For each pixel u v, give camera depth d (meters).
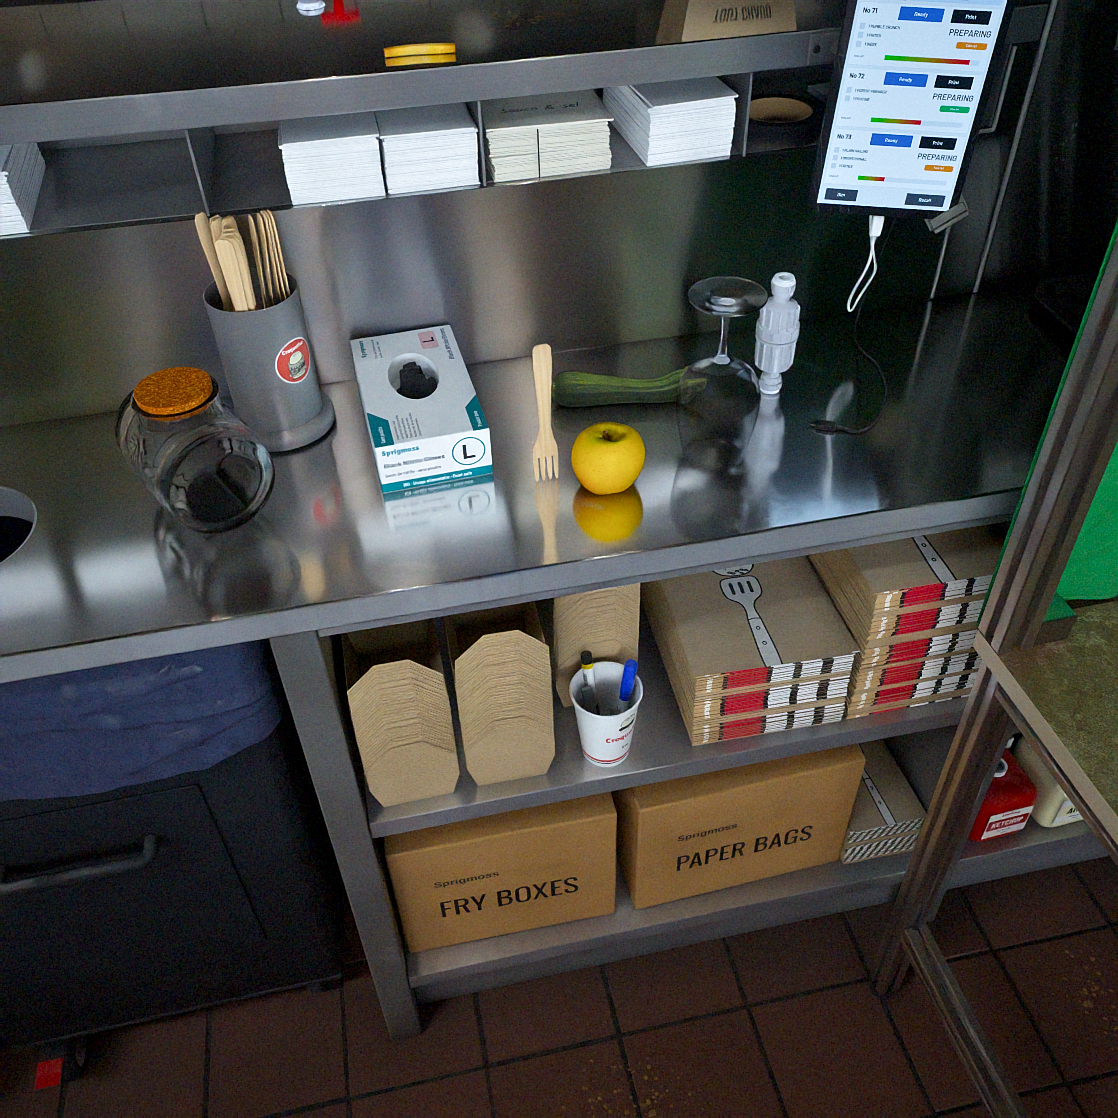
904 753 1.598
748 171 1.169
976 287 1.339
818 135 1.186
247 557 1.009
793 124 1.159
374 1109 1.501
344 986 1.634
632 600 1.197
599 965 1.648
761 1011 1.588
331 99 1.029
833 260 1.268
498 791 1.239
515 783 1.247
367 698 1.064
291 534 1.033
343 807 1.173
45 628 0.946
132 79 1.020
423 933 1.459
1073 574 1.106
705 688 1.213
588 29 1.104
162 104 1.001
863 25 0.991
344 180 1.090
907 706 1.315
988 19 0.982
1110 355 0.841
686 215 1.188
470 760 1.187
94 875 1.162
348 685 1.127
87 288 1.101
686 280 1.243
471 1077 1.529
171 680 1.021
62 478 1.108
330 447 1.138
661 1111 1.489
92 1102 1.520
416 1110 1.498
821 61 1.100
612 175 1.139
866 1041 1.553
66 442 1.156
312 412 1.136
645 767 1.259
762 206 1.201
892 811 1.546
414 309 1.193
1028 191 1.269
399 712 1.083
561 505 1.055
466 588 0.986
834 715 1.291
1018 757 1.615
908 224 1.257
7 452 1.145
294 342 1.075
